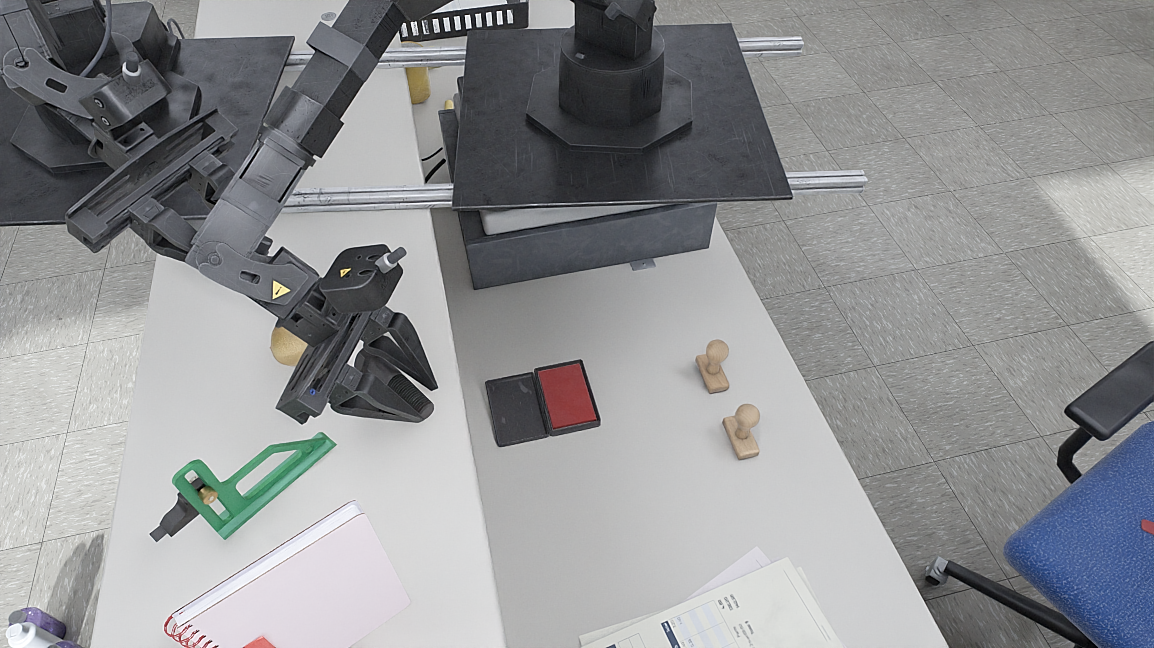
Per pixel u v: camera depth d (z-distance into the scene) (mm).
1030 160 2578
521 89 948
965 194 2465
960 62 2982
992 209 2416
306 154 558
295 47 1068
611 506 935
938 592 1619
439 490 616
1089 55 3009
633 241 1173
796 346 2059
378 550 473
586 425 998
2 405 1951
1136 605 1107
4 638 1570
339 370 587
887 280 2217
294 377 597
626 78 833
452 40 1661
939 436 1871
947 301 2162
